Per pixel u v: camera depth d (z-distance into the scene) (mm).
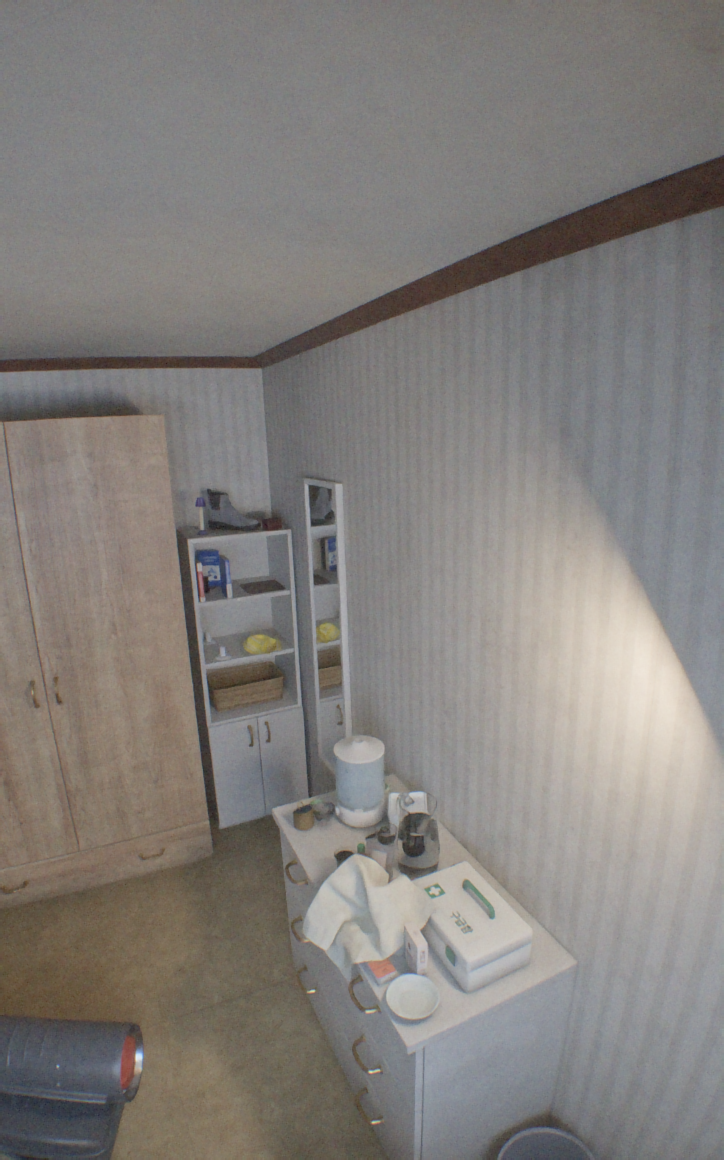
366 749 1751
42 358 2424
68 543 2135
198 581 2614
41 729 2222
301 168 776
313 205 920
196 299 1553
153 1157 1404
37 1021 1381
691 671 938
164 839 2532
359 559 2095
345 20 459
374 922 1311
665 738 999
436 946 1299
